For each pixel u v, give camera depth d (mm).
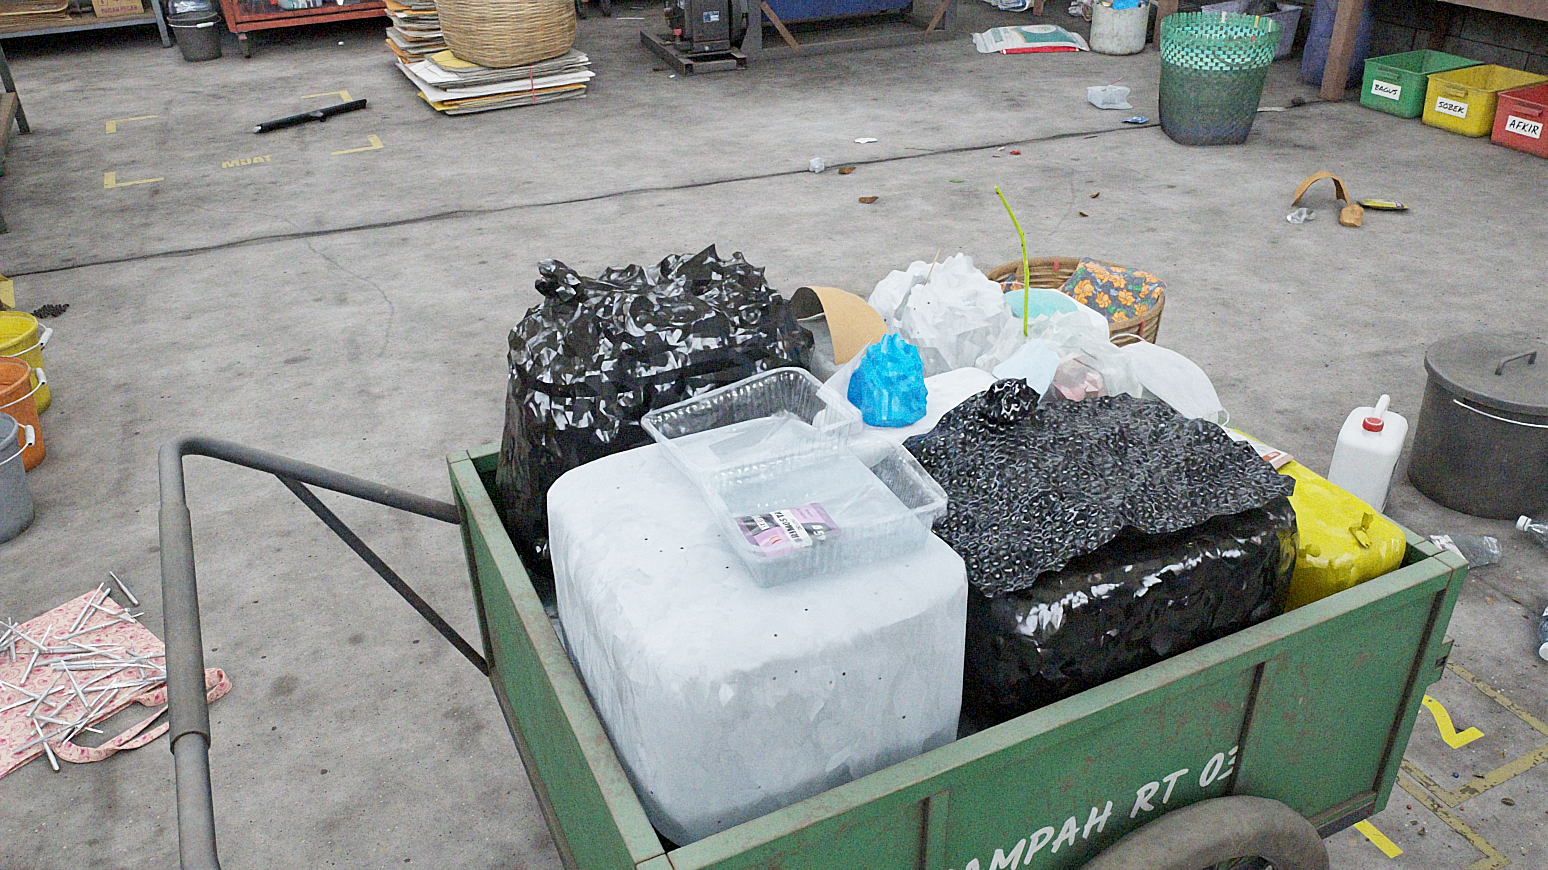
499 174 5063
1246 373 3368
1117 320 2786
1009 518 1289
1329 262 4037
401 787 2110
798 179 4914
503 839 2005
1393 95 5460
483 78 5852
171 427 3247
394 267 4196
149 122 5896
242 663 2405
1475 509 2733
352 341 3686
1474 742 2142
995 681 1270
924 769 1161
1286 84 6004
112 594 2612
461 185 4950
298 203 4804
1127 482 1339
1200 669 1276
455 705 2286
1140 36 6564
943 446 1401
